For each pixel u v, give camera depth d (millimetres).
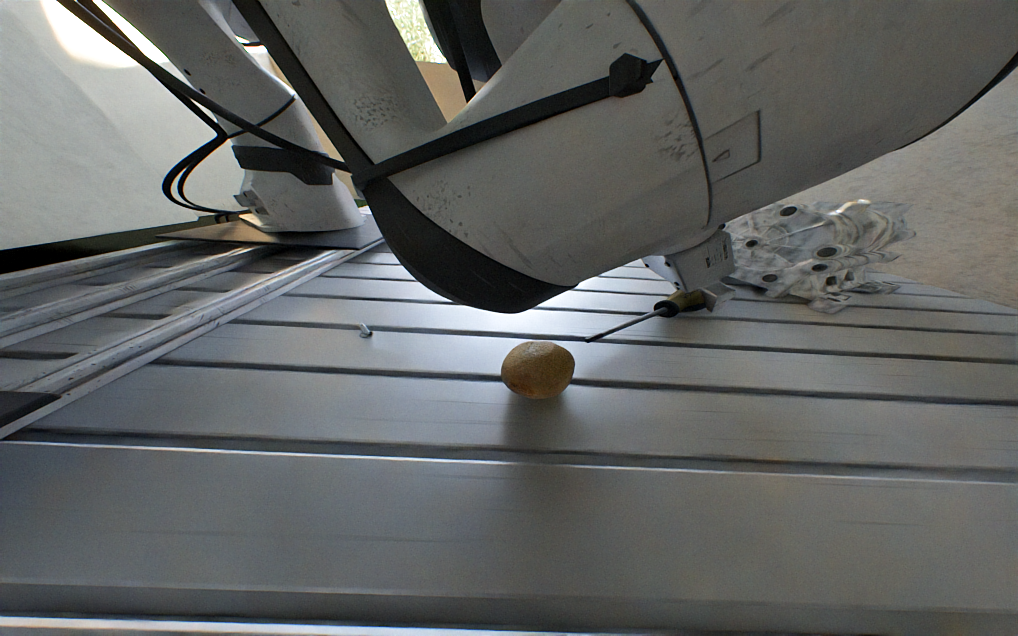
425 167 76
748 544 103
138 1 224
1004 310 341
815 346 235
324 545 95
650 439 142
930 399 190
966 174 434
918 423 163
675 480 123
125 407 140
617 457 141
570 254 78
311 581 87
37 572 85
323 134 4888
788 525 109
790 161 54
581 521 106
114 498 104
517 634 80
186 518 100
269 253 355
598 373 186
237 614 86
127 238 2462
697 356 211
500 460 136
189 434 130
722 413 160
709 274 205
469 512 107
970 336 270
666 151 53
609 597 88
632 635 81
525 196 65
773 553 101
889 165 528
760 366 204
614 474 124
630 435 143
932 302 351
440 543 97
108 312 219
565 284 100
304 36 74
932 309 332
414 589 87
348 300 260
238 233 375
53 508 100
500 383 173
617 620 89
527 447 134
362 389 161
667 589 90
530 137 58
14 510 99
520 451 138
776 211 314
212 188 3548
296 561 91
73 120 1631
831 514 114
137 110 2802
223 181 3668
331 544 95
